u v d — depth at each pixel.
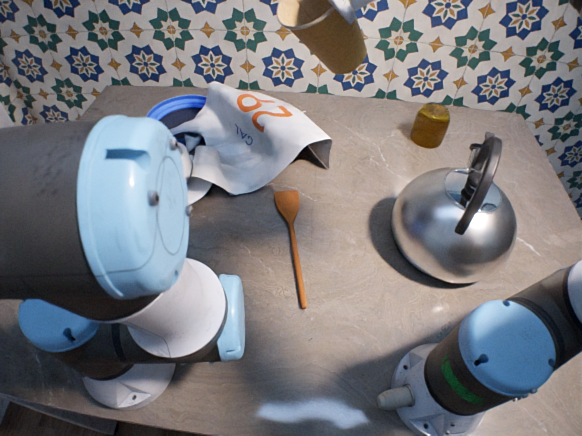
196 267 0.306
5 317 0.501
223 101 0.740
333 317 0.524
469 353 0.295
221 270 0.572
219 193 0.682
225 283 0.341
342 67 0.441
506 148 0.802
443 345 0.356
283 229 0.629
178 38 0.885
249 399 0.446
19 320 0.294
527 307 0.330
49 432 1.004
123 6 0.821
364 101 0.907
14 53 0.925
